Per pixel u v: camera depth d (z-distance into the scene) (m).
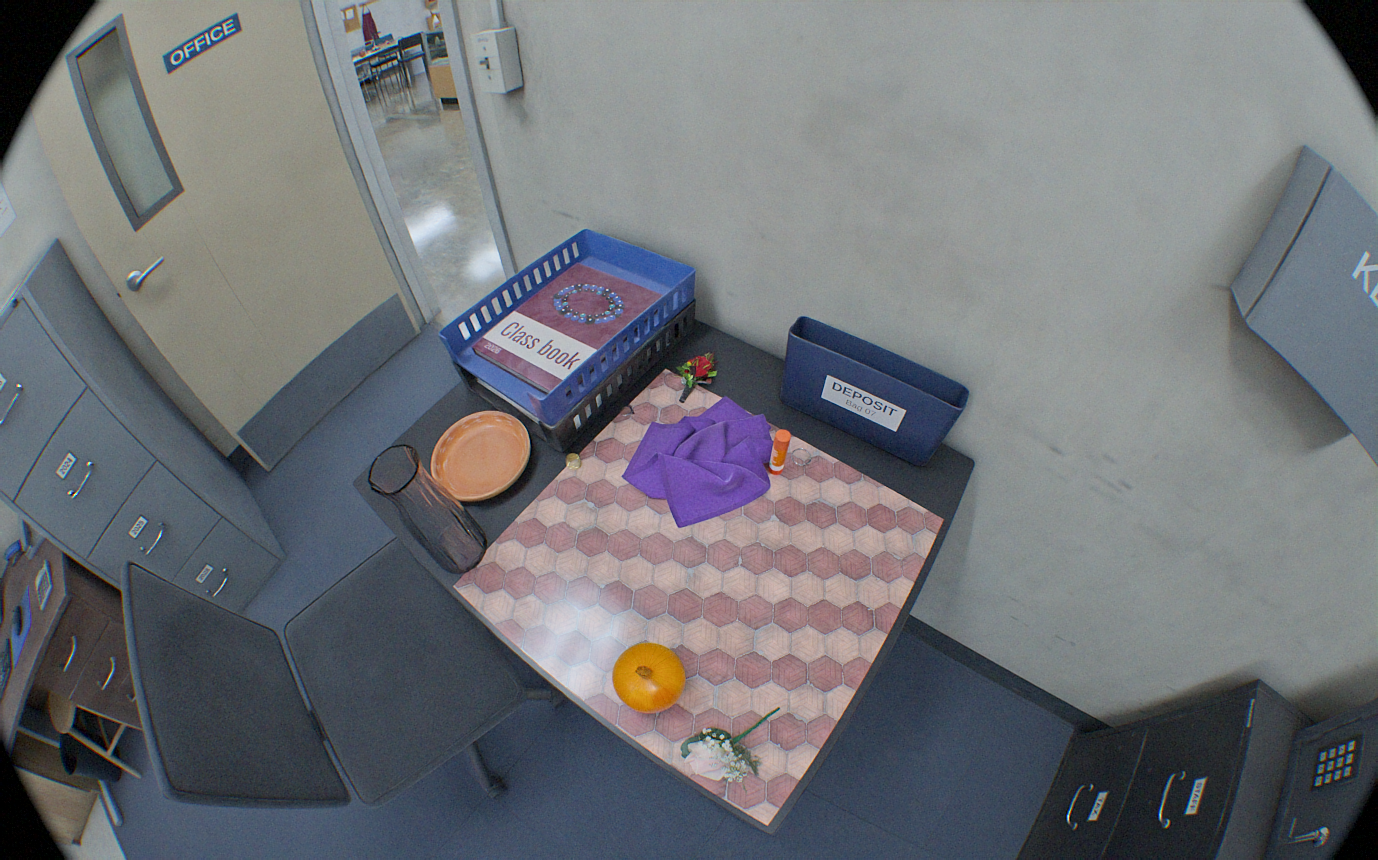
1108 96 0.294
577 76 0.650
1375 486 0.222
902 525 0.679
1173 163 0.290
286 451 1.622
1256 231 0.257
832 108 0.498
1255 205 0.242
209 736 0.411
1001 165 0.428
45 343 0.410
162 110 0.595
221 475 1.281
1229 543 0.480
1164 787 0.579
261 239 1.157
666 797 1.063
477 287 2.176
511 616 0.605
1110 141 0.326
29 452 0.418
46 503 0.489
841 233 0.626
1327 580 0.335
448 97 4.172
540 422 0.701
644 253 0.838
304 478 1.576
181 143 0.719
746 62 0.507
